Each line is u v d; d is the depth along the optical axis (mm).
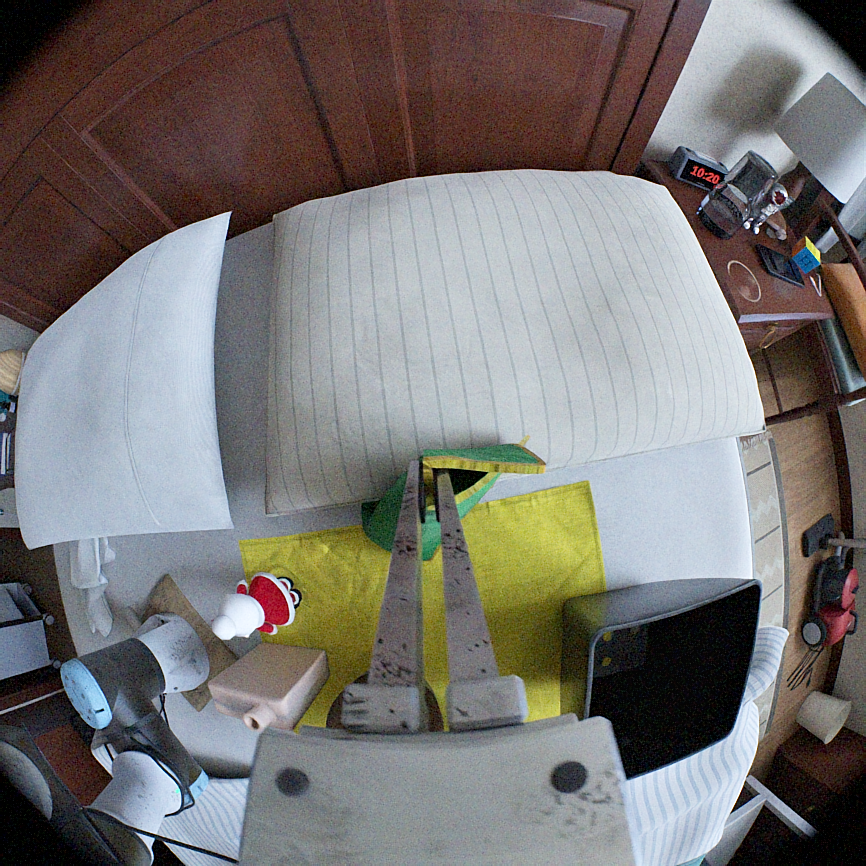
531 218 320
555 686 327
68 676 146
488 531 369
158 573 376
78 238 312
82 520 295
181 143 275
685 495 360
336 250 320
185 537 384
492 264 317
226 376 423
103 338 315
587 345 299
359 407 298
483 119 376
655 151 460
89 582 342
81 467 286
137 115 193
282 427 318
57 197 216
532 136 412
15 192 139
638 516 361
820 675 605
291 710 230
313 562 371
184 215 406
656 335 291
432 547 352
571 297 313
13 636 530
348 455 300
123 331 316
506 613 350
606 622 205
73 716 463
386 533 282
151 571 377
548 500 371
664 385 285
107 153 218
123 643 248
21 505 291
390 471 302
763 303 395
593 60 251
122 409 294
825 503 792
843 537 656
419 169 473
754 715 290
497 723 54
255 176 393
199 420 333
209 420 345
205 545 381
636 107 322
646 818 208
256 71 220
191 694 328
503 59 267
